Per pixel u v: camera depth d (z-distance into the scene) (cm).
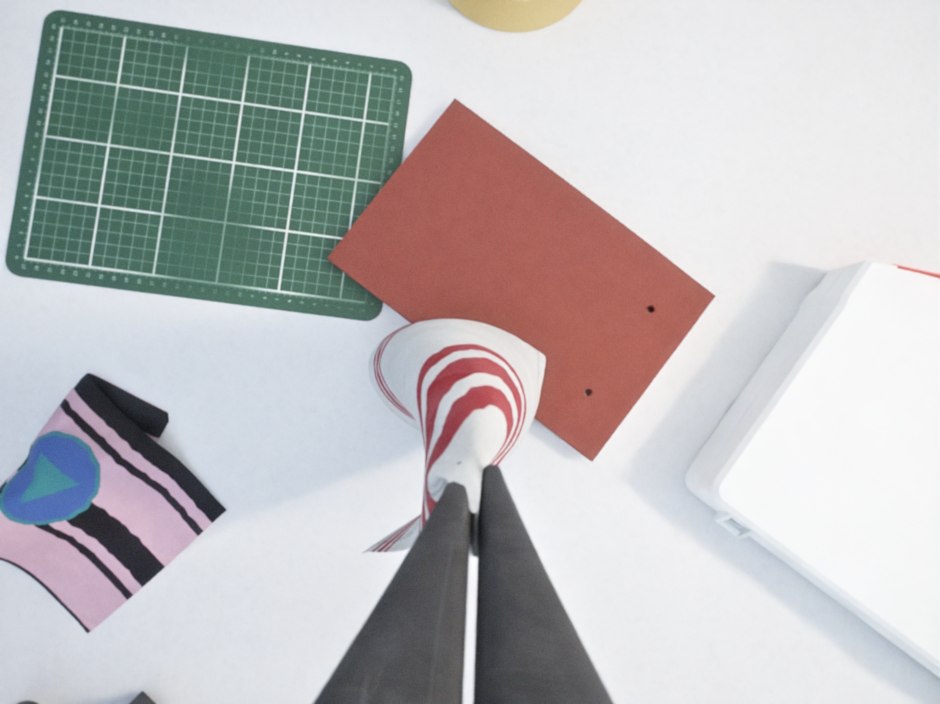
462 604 12.0
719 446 53.2
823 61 58.8
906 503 50.3
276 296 55.1
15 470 52.3
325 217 55.6
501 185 54.7
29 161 54.6
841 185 58.3
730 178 57.8
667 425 56.4
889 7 59.3
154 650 53.4
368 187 55.9
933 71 59.2
